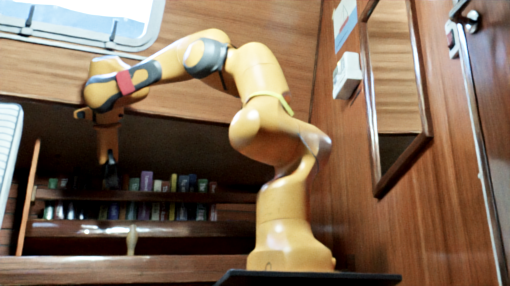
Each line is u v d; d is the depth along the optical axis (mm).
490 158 1185
